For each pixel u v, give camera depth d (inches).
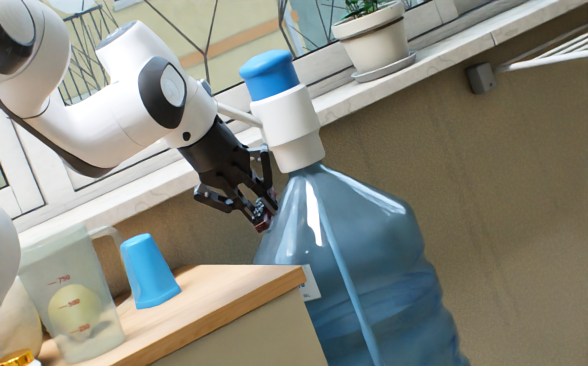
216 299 84.00
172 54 81.07
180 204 98.42
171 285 89.19
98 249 95.55
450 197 108.66
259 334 83.28
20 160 96.72
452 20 113.49
